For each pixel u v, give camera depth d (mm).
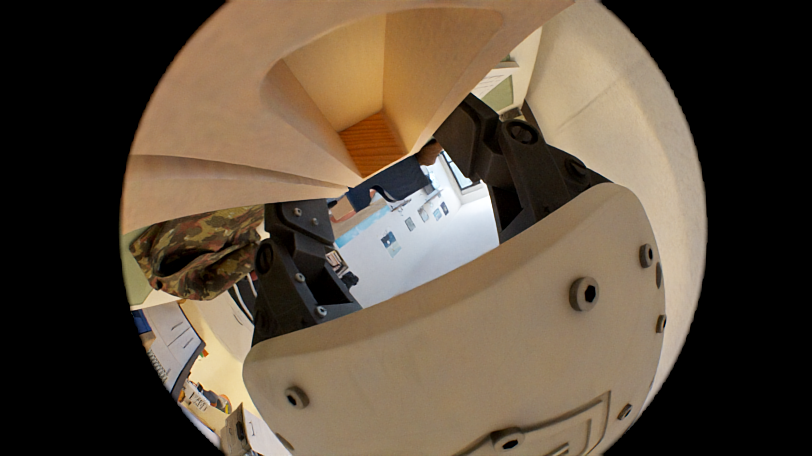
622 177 84
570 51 57
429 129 58
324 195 70
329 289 56
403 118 66
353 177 72
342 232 3032
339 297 55
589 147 142
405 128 72
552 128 294
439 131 67
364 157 91
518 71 118
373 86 59
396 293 3588
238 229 128
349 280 2580
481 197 6470
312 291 55
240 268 133
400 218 4279
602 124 84
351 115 74
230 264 122
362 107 72
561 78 113
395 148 92
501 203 56
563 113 178
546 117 296
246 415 393
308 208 57
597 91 62
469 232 4441
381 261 3575
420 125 56
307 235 54
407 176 349
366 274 3244
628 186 76
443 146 73
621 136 61
